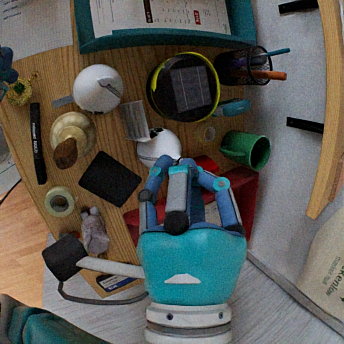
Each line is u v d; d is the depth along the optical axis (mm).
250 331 397
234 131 403
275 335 359
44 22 167
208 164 360
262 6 264
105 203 334
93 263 90
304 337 315
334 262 246
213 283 88
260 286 535
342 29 95
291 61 283
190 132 370
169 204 112
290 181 400
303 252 403
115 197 336
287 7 217
